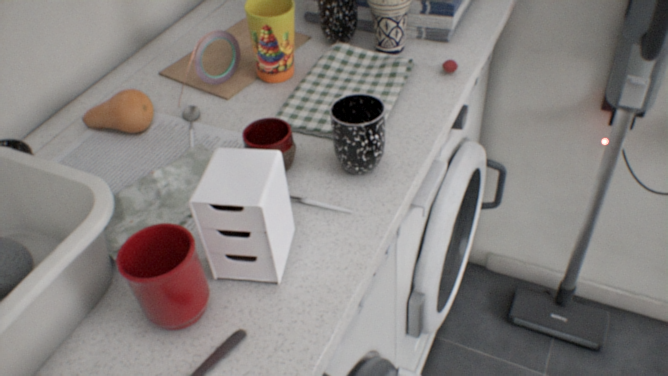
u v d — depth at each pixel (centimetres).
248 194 58.9
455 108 89.7
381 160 81.3
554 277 167.7
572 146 138.1
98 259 63.8
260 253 63.2
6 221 74.9
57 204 68.9
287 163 79.3
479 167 130.2
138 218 76.0
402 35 99.9
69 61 97.1
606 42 118.5
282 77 97.8
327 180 79.1
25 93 90.9
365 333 89.6
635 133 128.8
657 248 146.5
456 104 89.8
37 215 72.7
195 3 122.8
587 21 117.4
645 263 151.4
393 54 101.6
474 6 112.8
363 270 67.0
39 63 91.9
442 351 158.9
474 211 144.6
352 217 73.5
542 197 152.0
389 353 110.2
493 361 155.6
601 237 152.2
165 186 80.3
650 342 155.8
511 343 159.1
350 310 64.6
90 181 64.1
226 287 66.8
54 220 71.4
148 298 57.8
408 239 101.2
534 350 157.1
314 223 73.2
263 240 61.6
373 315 91.5
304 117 88.8
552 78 128.9
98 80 103.9
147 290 56.8
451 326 164.4
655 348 154.4
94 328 64.2
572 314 158.0
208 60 105.0
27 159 68.0
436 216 110.8
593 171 140.1
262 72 97.4
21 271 65.3
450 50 101.6
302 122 87.9
